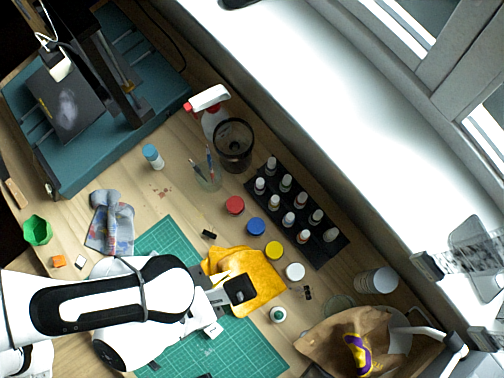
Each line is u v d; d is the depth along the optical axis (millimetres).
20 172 1034
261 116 1071
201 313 678
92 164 957
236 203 962
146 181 1023
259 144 1041
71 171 954
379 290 781
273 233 988
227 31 827
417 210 732
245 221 996
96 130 978
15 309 428
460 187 741
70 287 470
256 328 931
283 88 793
